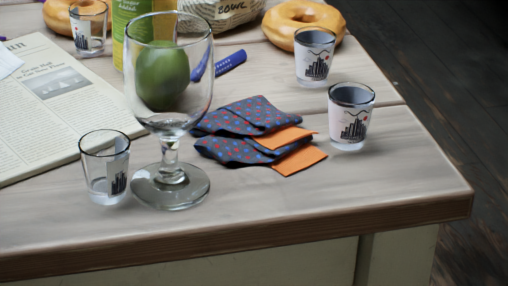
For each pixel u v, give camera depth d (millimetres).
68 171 937
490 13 3267
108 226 865
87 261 853
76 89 1058
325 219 897
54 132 980
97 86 1064
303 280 995
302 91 1087
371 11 3238
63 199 897
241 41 1193
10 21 1226
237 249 889
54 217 873
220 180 933
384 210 909
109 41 1181
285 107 1056
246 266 965
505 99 2750
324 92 1087
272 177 940
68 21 1165
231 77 1110
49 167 936
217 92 1080
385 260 976
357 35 3075
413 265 990
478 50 3016
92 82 1072
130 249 858
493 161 2466
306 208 898
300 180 937
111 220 873
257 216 885
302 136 974
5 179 908
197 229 868
